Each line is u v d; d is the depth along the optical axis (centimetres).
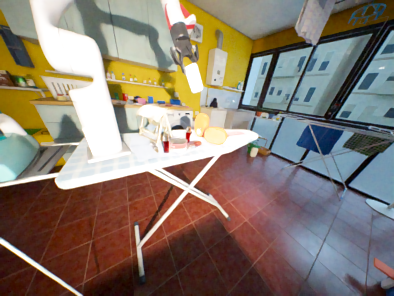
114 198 122.5
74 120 129.2
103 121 35.4
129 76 181.0
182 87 231.2
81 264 75.7
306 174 210.1
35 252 78.5
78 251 81.3
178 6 43.4
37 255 77.3
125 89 185.4
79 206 110.6
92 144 36.9
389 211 144.6
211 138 61.7
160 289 69.9
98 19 123.7
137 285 70.3
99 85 31.5
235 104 329.1
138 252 82.2
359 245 106.2
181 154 47.9
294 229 113.2
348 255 97.7
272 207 134.4
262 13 185.2
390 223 132.2
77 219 100.0
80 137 138.5
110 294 66.2
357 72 161.2
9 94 132.5
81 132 136.9
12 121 34.3
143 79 192.0
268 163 232.2
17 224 92.1
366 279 84.8
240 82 304.1
